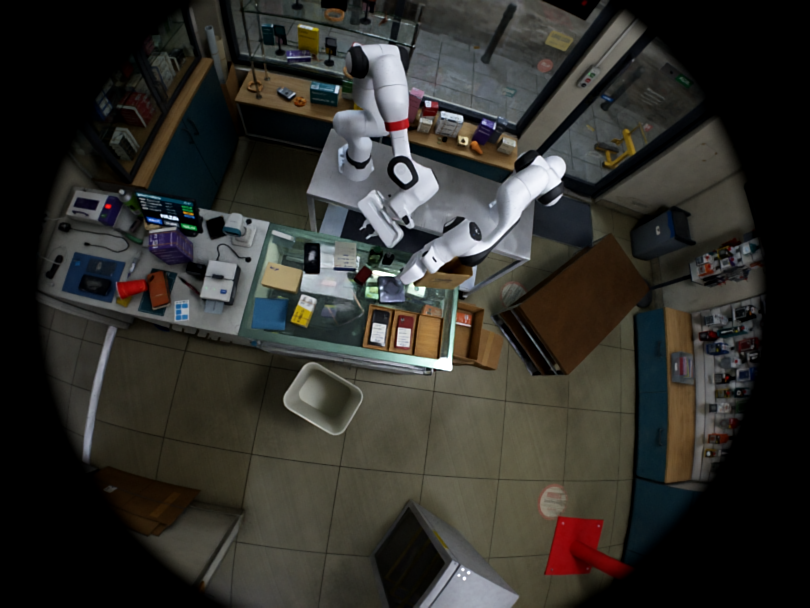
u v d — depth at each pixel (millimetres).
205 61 1728
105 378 1918
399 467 2193
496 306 2671
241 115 2289
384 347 1433
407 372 1923
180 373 2045
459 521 2175
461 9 3676
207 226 1396
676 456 2243
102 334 1981
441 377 2420
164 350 2056
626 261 2547
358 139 1359
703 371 2406
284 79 2264
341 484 2086
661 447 2315
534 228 2963
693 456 2281
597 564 1942
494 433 2394
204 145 1970
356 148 1407
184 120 1665
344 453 2143
